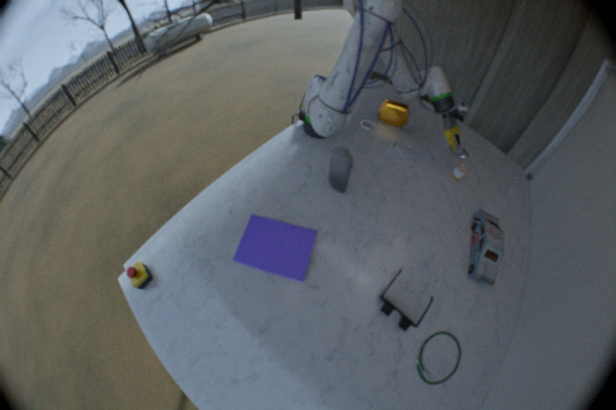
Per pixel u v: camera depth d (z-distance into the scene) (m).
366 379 0.406
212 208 0.704
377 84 1.203
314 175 0.772
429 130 0.938
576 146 0.353
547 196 0.538
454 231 0.628
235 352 0.455
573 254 0.269
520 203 0.678
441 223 0.648
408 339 0.456
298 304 0.532
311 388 0.402
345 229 0.652
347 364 0.435
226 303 0.531
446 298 0.506
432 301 0.508
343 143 0.867
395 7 0.308
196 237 0.644
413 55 2.592
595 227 0.191
